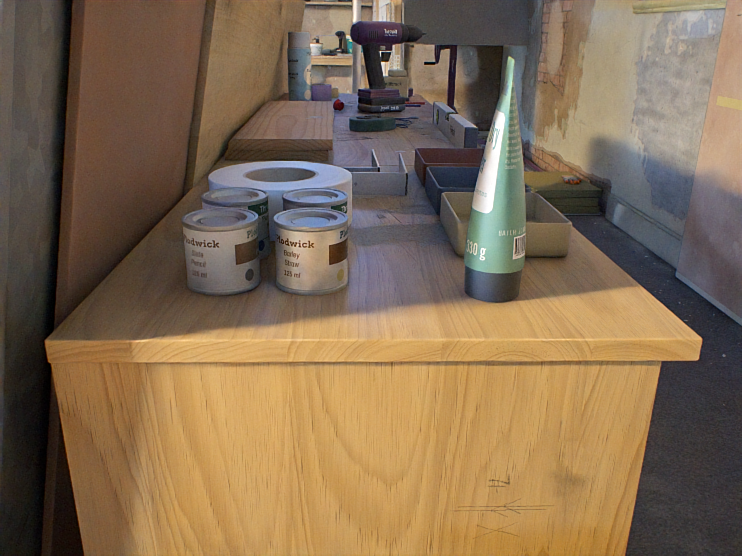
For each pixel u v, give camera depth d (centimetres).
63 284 52.5
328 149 109.7
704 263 284.6
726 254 268.2
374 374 48.4
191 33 78.4
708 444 183.4
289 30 200.4
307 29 667.3
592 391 49.5
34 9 41.2
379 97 174.2
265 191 63.8
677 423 193.1
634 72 370.9
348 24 667.0
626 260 331.6
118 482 50.9
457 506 52.8
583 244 68.8
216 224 54.3
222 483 51.3
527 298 54.6
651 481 167.9
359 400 49.1
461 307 52.6
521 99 608.9
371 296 54.6
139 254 63.8
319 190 64.9
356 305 52.7
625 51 382.9
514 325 49.5
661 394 208.6
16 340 48.1
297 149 109.5
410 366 48.3
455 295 55.0
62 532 64.2
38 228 48.2
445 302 53.6
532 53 573.2
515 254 52.3
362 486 51.8
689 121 311.6
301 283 54.3
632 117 373.5
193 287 54.9
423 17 566.0
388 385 48.7
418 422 50.0
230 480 51.2
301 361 47.4
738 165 260.0
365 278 58.5
